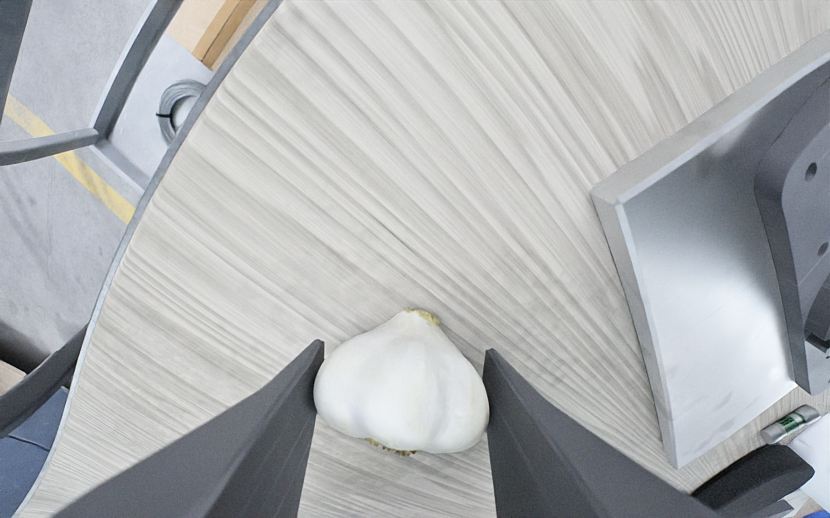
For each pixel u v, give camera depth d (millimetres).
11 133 682
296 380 68
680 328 94
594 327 109
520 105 75
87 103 693
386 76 70
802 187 64
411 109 74
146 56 565
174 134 626
